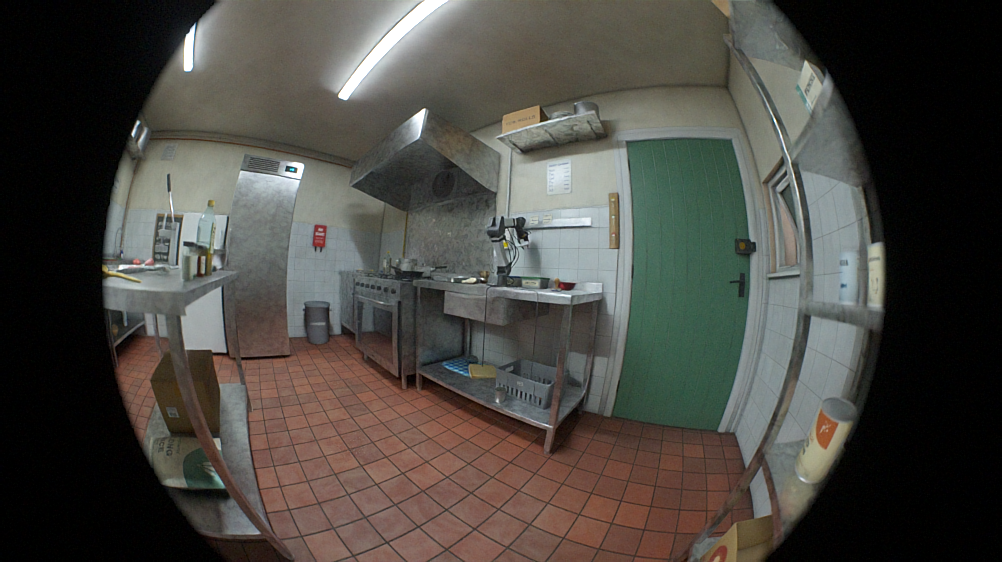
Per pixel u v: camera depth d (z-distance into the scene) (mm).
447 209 2554
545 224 1833
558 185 1794
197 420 147
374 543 409
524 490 823
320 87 1327
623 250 1498
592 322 1541
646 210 1398
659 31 696
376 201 3378
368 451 957
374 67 1275
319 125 1918
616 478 830
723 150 997
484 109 1981
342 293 2950
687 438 993
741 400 872
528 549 477
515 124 1704
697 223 1179
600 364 1548
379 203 3424
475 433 1297
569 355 1696
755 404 707
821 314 137
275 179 1602
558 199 1799
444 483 840
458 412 1536
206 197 1298
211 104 701
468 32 1037
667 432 1124
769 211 800
